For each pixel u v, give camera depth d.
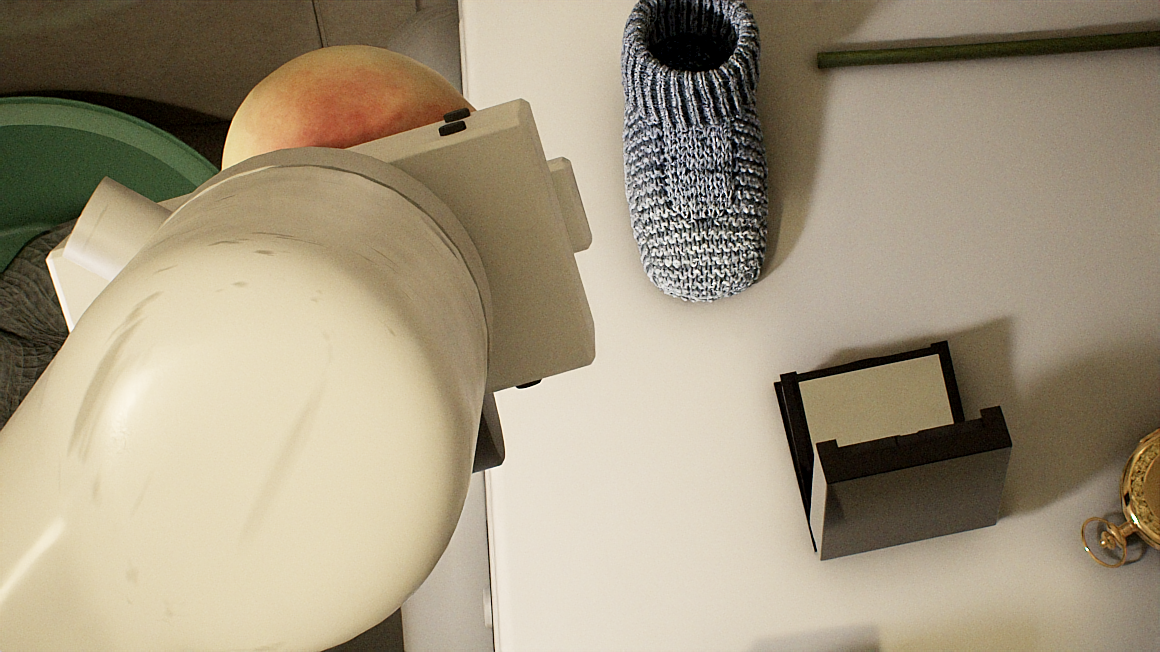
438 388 0.487
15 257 1.963
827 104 1.103
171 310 0.480
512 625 1.043
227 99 1.960
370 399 0.481
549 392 1.069
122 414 0.481
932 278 1.083
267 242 0.488
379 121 0.741
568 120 1.101
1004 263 1.084
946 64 1.108
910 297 1.080
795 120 1.101
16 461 0.495
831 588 1.047
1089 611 1.045
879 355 1.074
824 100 1.104
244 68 1.910
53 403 0.487
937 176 1.095
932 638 1.042
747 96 1.059
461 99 0.764
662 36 1.081
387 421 0.481
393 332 0.484
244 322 0.478
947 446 0.985
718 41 1.081
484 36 1.111
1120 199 1.092
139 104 1.959
